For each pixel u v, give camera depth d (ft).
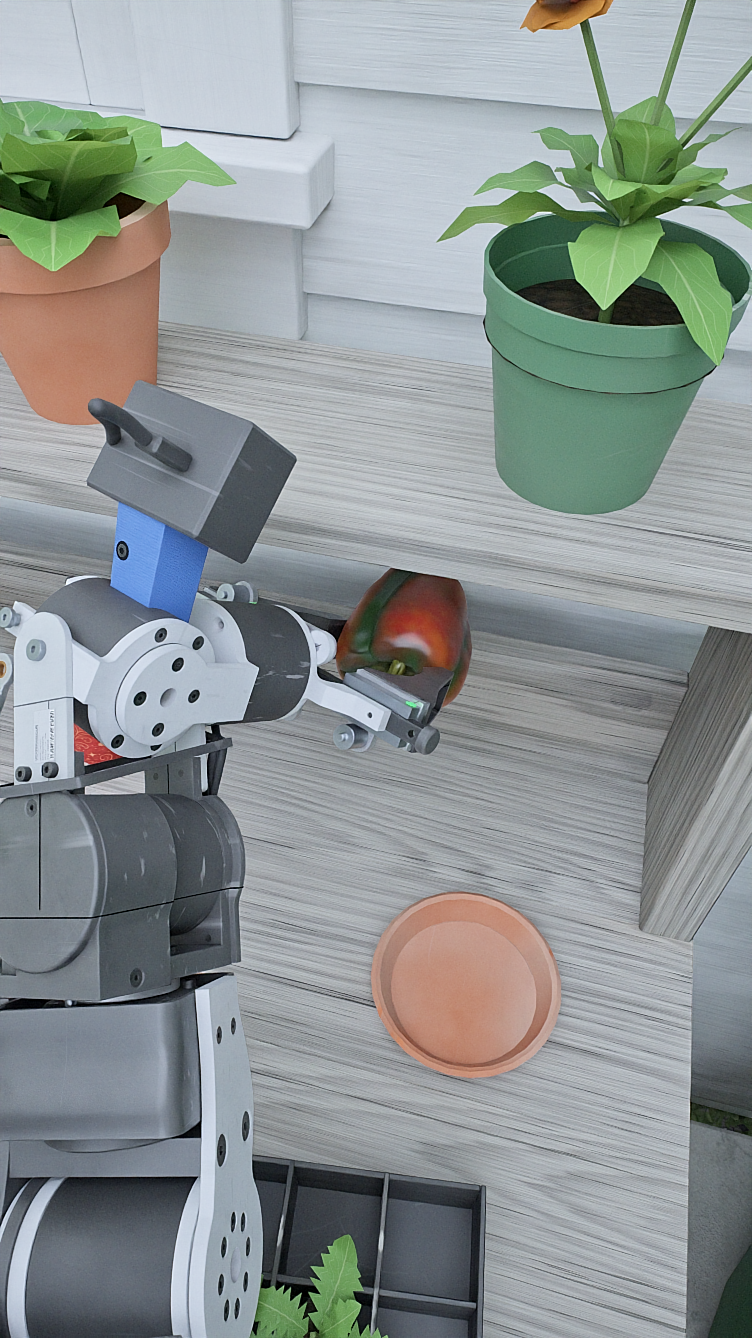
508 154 1.588
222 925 1.134
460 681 1.694
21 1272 0.963
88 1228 0.977
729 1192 3.041
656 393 1.172
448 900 2.028
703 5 1.361
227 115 1.600
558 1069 1.859
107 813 0.997
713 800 1.654
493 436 1.505
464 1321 1.562
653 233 1.072
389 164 1.648
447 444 1.488
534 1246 1.649
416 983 1.955
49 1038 0.987
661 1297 1.599
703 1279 2.875
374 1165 1.736
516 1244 1.651
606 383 1.156
